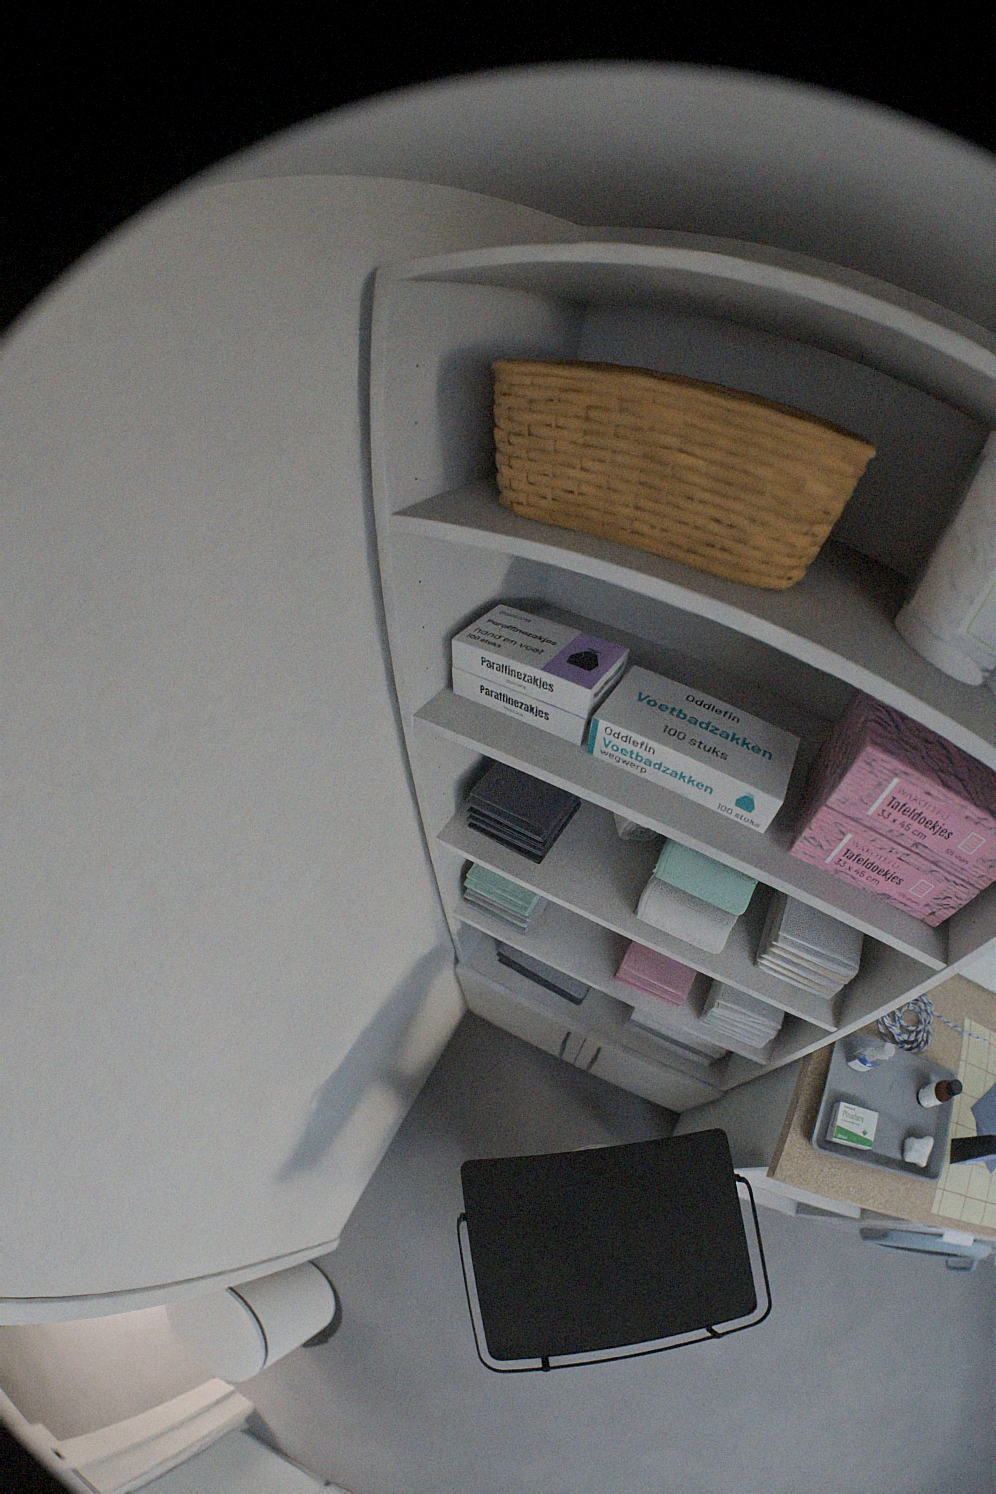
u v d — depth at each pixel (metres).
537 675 0.577
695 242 0.260
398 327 0.226
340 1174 1.128
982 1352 1.162
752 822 0.604
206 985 0.481
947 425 0.346
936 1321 1.283
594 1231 0.781
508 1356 0.622
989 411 0.229
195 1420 0.481
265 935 0.571
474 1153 1.519
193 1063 0.484
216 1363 0.551
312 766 0.539
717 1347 1.242
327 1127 0.961
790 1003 0.805
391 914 0.915
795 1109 0.878
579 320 0.387
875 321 0.141
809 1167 0.816
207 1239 0.557
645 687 0.626
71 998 0.278
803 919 0.774
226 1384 0.778
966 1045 0.991
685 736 0.588
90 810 0.263
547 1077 1.701
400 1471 0.771
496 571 0.625
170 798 0.350
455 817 0.889
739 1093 1.237
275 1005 0.643
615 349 0.423
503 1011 1.489
